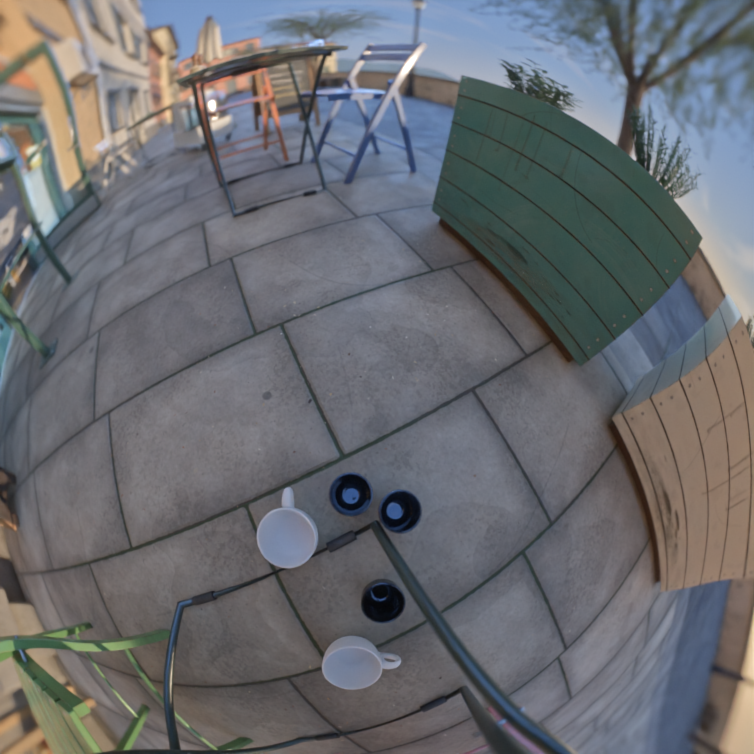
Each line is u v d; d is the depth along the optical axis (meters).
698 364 0.235
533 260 0.606
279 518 0.474
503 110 0.370
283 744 0.169
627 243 0.326
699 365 0.232
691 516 0.241
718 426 0.171
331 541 0.462
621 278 0.385
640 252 0.303
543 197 0.467
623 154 0.179
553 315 0.629
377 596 0.426
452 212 0.788
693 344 0.306
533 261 0.608
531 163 0.430
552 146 0.343
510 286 0.762
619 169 0.224
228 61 0.262
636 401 0.472
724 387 0.144
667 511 0.354
